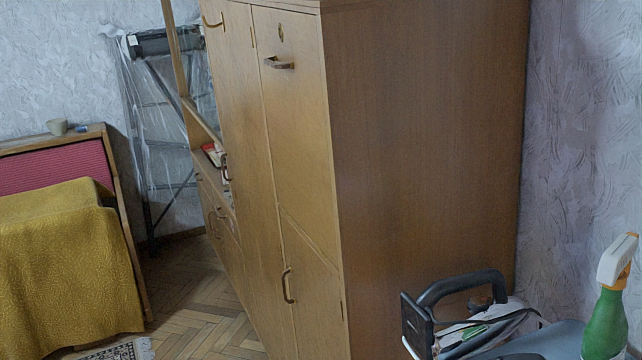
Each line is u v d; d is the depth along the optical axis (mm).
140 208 3042
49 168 2612
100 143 2684
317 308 1219
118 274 2256
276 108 1148
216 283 2736
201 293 2665
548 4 932
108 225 2206
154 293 2703
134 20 2710
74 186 2409
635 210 867
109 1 2639
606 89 865
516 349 907
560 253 1047
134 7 2691
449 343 900
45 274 2145
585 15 869
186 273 2850
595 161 918
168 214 3119
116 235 2231
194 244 3135
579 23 883
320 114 916
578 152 948
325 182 973
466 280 916
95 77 2727
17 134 2674
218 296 2628
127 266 2260
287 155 1155
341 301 1045
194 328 2415
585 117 916
